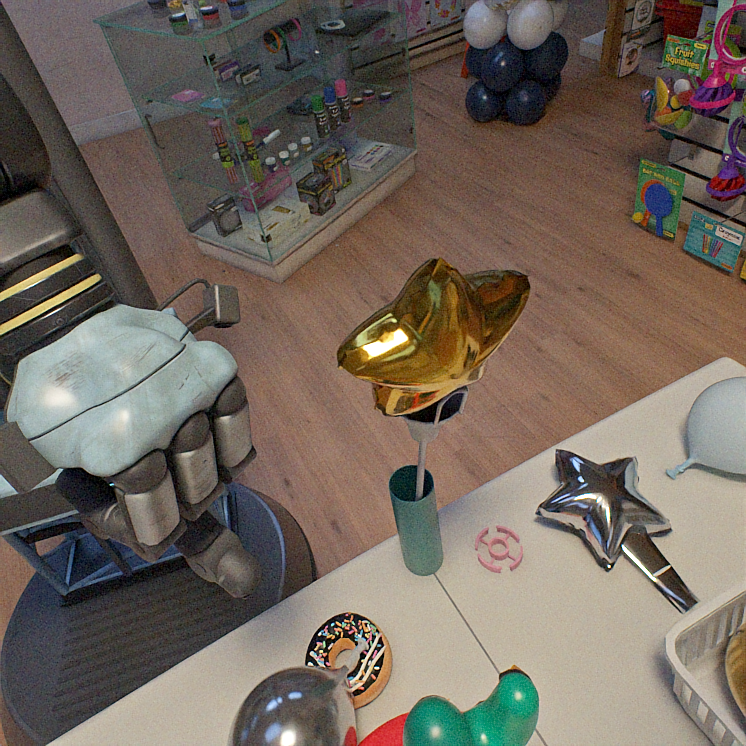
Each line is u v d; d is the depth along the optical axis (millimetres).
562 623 688
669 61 1992
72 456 312
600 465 747
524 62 3047
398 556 765
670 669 647
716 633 623
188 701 685
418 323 378
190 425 328
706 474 796
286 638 715
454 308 366
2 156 299
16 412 311
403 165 2938
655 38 3428
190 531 405
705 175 2236
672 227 2293
